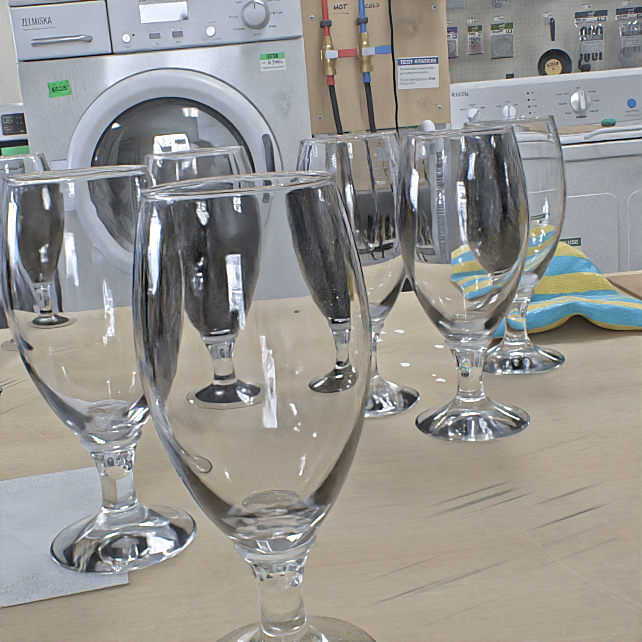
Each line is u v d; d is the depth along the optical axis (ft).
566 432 1.782
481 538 1.388
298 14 7.011
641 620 1.143
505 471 1.624
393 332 2.661
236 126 7.055
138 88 6.945
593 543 1.344
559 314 2.420
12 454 1.927
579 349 2.329
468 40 16.687
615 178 7.402
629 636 1.112
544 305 2.435
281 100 7.173
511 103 9.214
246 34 7.030
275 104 7.178
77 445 1.947
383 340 2.582
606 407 1.899
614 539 1.350
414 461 1.704
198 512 1.566
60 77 7.068
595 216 7.456
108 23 7.009
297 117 7.207
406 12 8.178
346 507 1.535
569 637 1.121
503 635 1.137
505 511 1.470
